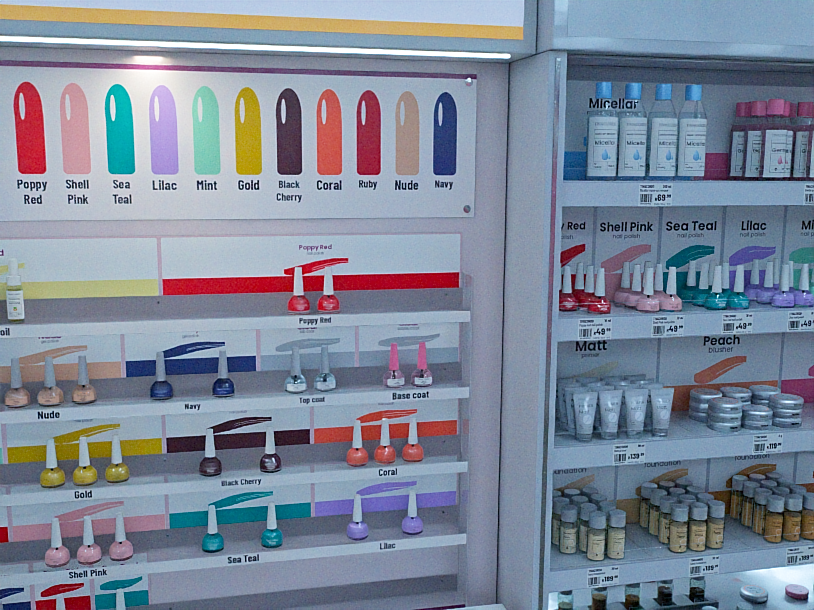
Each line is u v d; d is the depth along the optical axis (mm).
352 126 1507
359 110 1505
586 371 1674
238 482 1501
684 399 1732
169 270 1475
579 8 1370
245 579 1592
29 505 1484
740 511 1764
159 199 1454
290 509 1589
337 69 1487
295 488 1585
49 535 1500
